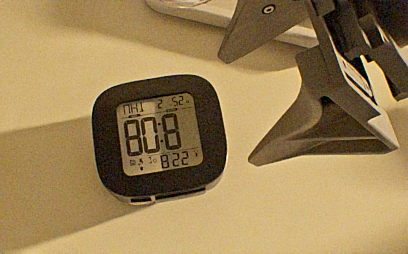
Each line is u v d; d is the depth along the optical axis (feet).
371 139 1.234
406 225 1.405
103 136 1.403
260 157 1.289
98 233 1.425
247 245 1.401
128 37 1.628
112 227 1.430
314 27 0.977
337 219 1.417
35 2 1.683
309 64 0.970
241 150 1.492
